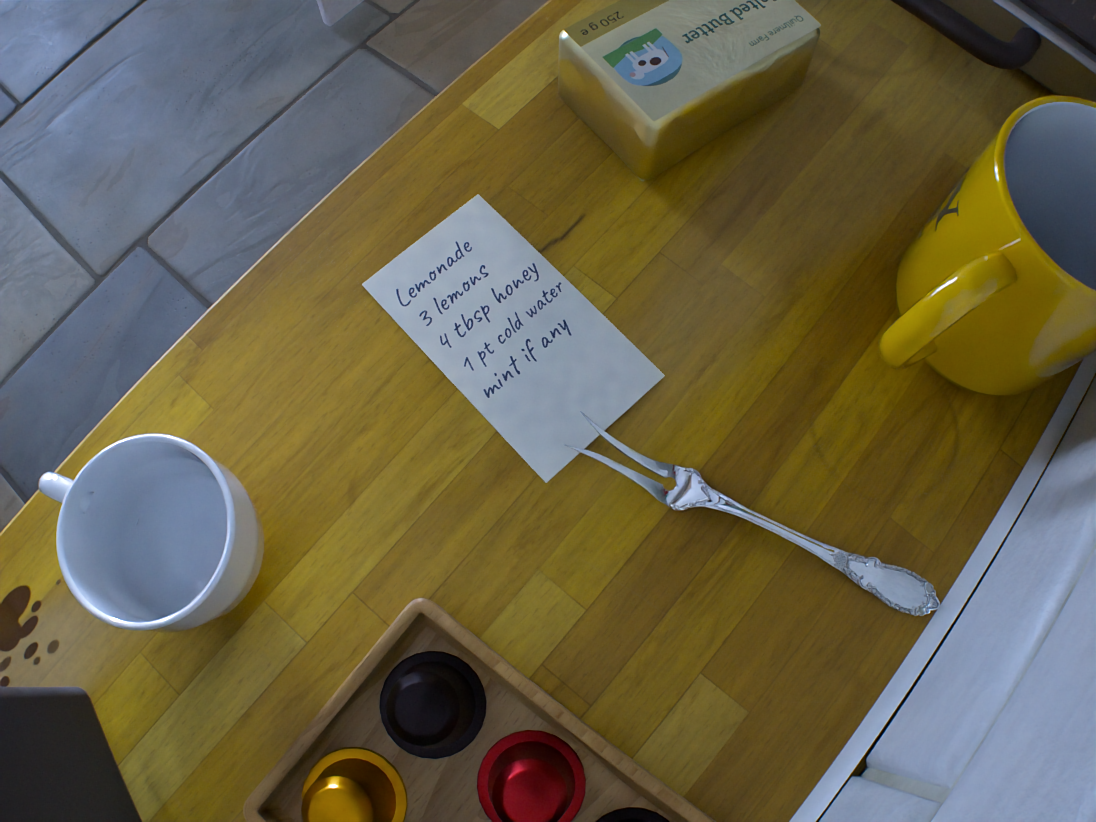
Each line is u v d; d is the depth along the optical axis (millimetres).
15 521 286
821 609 284
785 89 342
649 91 302
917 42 368
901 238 332
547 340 313
